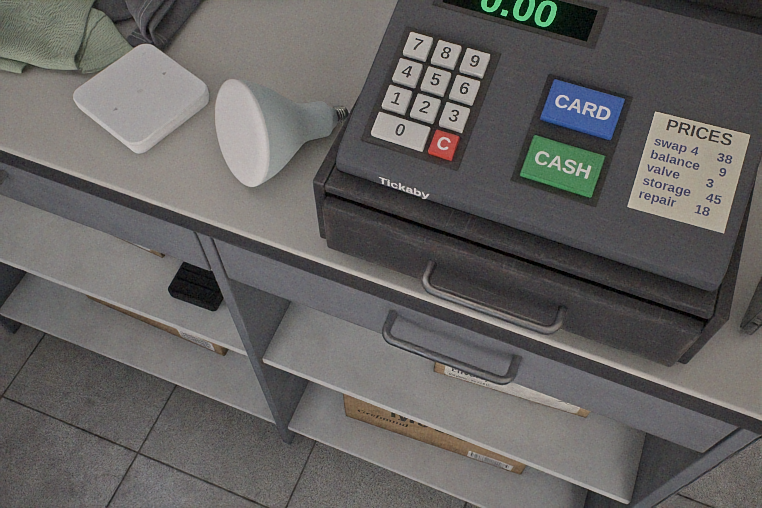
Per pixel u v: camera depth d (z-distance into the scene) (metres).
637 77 0.624
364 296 0.806
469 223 0.632
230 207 0.759
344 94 0.834
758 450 1.561
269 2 0.907
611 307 0.611
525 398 1.130
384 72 0.651
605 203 0.604
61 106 0.824
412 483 1.524
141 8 0.859
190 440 1.567
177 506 1.501
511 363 0.778
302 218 0.752
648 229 0.595
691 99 0.614
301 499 1.508
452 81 0.641
